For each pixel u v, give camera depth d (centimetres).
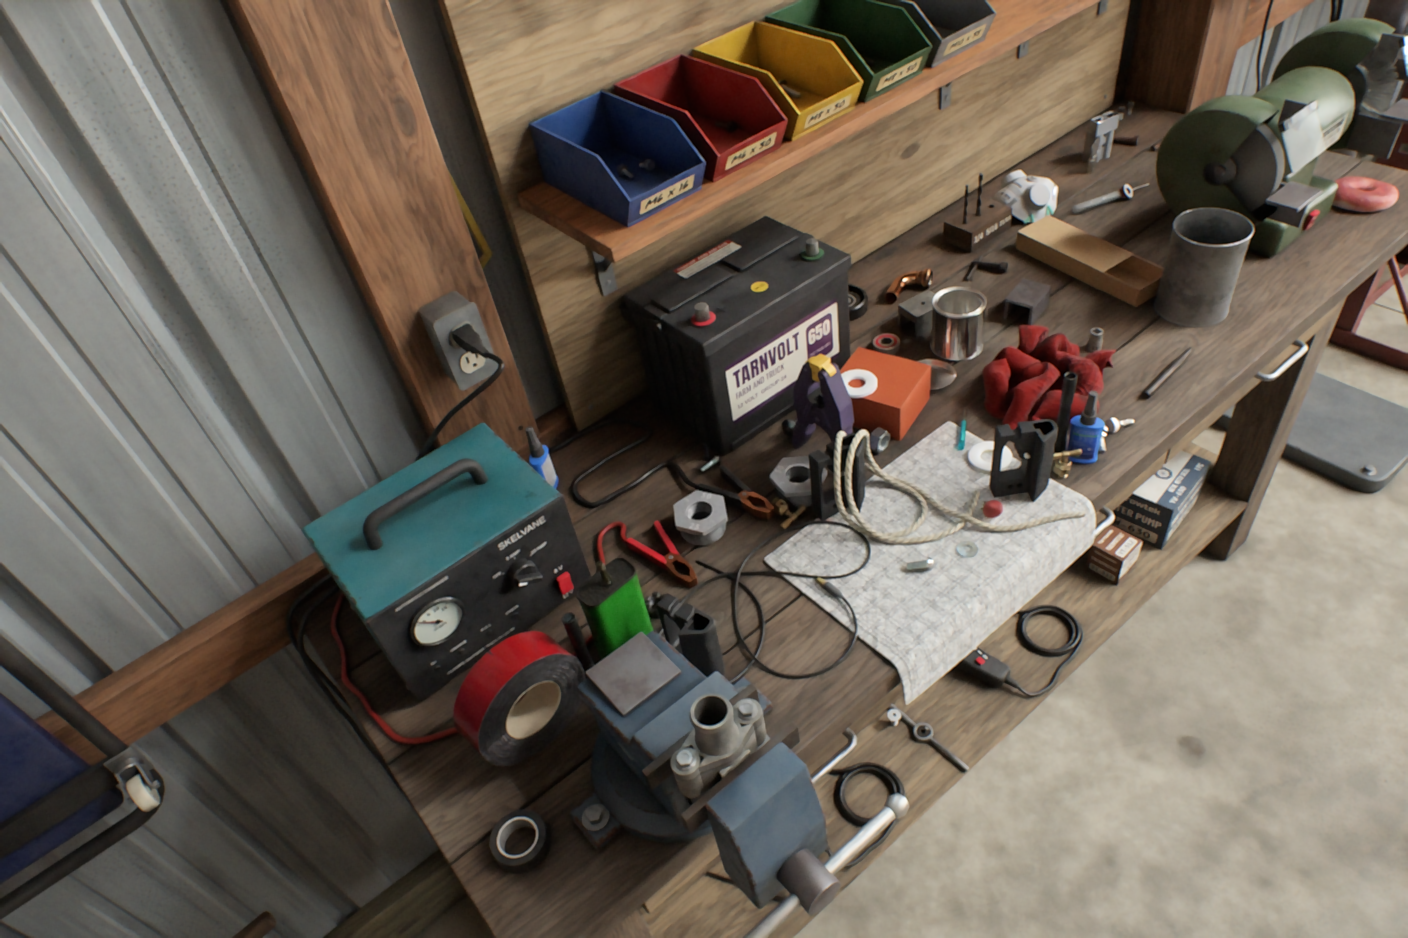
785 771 77.8
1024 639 182.3
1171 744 184.7
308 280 107.0
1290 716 185.2
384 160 101.8
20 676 97.3
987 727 171.6
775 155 109.3
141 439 104.3
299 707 137.8
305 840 152.7
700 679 89.8
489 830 96.4
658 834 91.9
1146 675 196.0
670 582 116.2
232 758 134.7
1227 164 132.4
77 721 103.9
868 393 126.2
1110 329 137.8
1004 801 181.6
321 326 110.8
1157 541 192.9
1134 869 169.3
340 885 163.9
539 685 102.2
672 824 91.9
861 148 145.7
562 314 125.4
